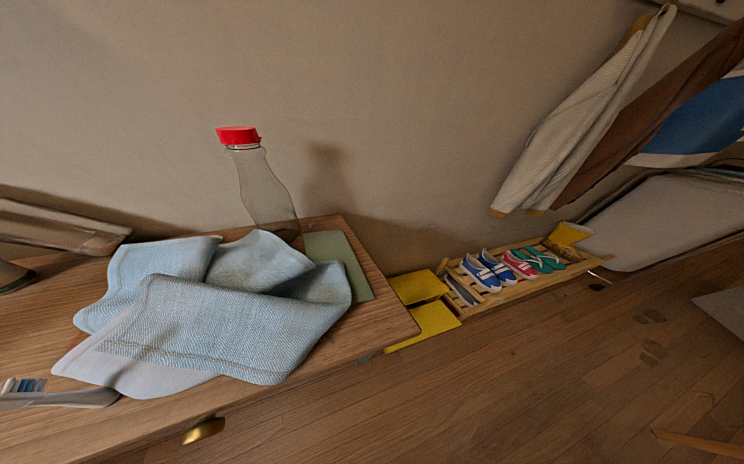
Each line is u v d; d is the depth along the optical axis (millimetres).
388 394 678
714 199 707
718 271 1224
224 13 192
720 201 698
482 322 908
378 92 289
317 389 686
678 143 508
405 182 452
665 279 1158
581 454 570
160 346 167
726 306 919
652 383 720
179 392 165
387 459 555
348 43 237
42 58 179
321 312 188
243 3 191
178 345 167
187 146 266
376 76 273
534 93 376
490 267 821
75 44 179
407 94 304
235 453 559
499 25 272
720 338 866
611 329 892
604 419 635
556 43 316
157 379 155
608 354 801
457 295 946
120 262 218
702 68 353
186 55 204
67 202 272
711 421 636
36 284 255
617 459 563
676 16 347
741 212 670
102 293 245
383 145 360
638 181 959
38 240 240
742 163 1356
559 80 372
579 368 757
